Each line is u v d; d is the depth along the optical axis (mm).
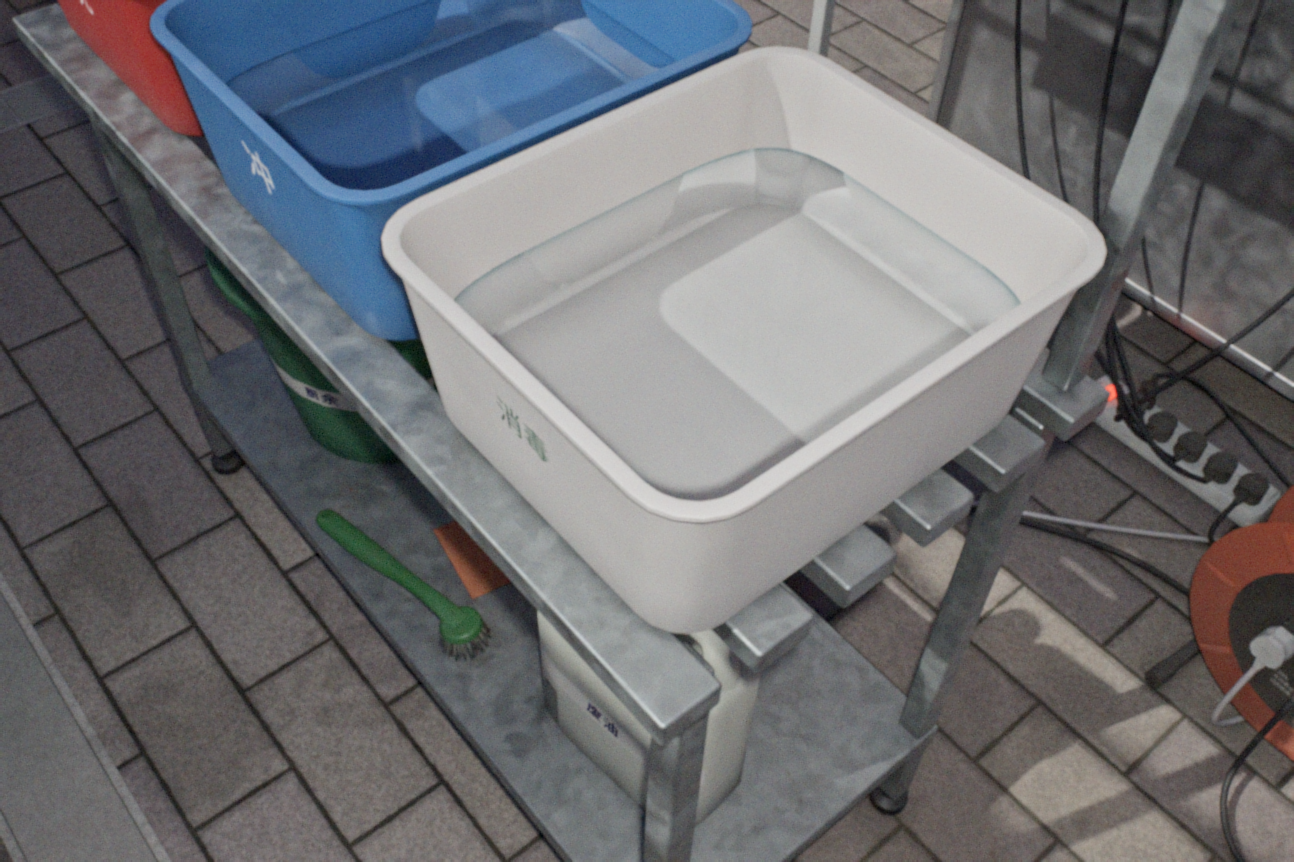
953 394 686
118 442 1583
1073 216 723
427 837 1246
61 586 1435
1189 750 1334
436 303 658
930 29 2308
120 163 1204
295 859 1228
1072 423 808
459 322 649
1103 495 1568
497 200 746
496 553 730
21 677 1351
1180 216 1530
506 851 1239
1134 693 1378
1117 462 1606
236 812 1259
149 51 914
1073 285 682
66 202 1902
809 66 831
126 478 1544
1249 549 1211
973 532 940
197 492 1532
